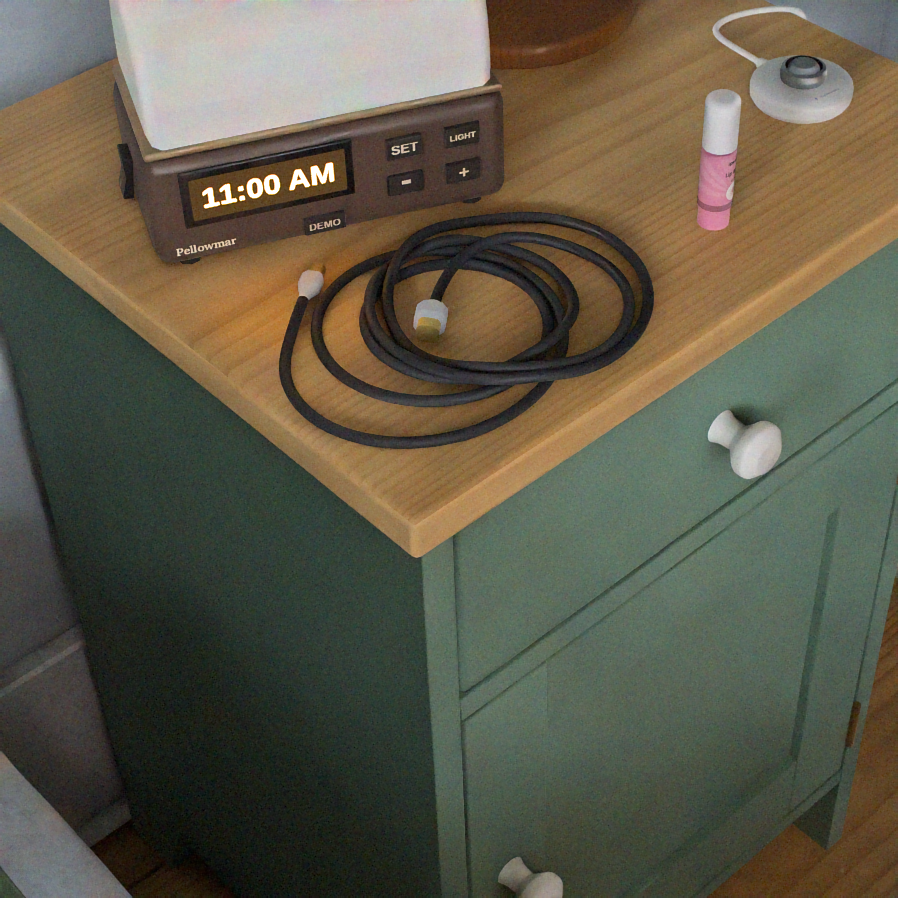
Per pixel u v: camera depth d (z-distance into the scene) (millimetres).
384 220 862
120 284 834
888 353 963
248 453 843
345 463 743
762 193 868
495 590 811
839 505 1024
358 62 798
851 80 919
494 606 818
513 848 961
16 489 1153
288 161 812
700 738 1076
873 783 1367
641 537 880
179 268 841
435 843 903
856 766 1378
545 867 1019
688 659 1007
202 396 851
